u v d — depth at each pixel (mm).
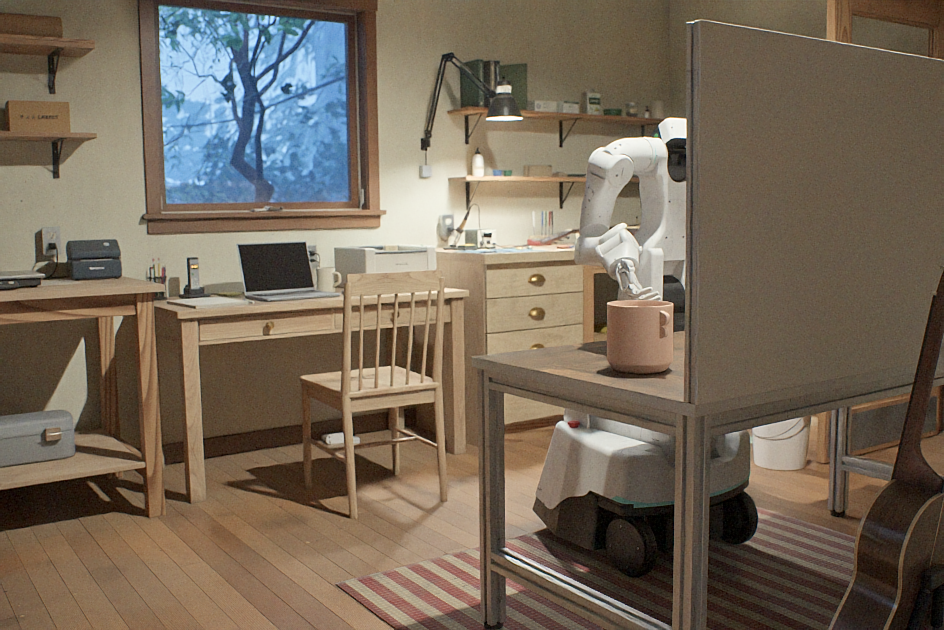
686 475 1838
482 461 2410
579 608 2128
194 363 3517
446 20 4748
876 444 4147
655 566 2861
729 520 2995
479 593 2681
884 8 3917
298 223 4374
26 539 3164
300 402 4475
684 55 5554
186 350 3496
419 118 4709
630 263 2304
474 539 3142
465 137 4867
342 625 2494
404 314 4038
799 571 2793
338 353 4567
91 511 3468
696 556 1835
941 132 2182
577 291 4508
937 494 1700
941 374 2322
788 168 1868
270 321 3665
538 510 3171
